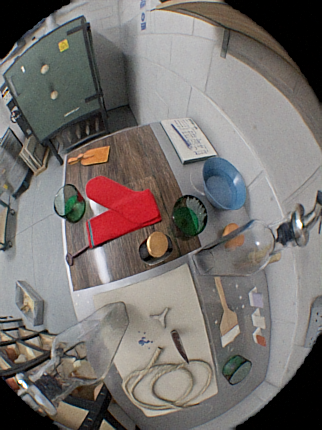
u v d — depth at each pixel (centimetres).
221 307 26.5
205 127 44.3
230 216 34.1
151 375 19.8
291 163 13.8
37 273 109.5
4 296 90.0
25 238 122.8
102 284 29.3
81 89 77.2
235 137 31.2
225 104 28.5
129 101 181.2
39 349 41.1
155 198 36.1
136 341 23.5
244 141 28.1
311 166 7.4
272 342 17.3
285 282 18.8
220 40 11.9
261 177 26.2
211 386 16.0
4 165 86.2
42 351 40.2
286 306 16.2
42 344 68.7
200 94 37.3
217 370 19.3
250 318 23.9
